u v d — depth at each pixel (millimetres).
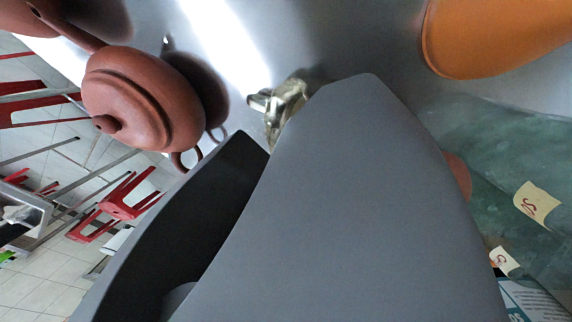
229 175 66
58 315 2096
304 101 99
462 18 79
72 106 1201
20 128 1455
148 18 113
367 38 102
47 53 140
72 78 152
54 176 1944
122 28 119
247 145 81
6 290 1884
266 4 99
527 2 64
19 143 1608
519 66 92
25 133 1491
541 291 208
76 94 996
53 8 100
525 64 92
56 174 1904
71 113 1247
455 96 116
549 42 71
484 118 122
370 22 97
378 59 108
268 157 95
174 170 1520
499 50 79
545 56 96
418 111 126
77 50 134
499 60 84
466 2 76
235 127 160
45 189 1958
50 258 2201
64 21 86
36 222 820
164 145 122
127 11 112
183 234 50
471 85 110
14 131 1496
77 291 2282
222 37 113
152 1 106
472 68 93
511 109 116
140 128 104
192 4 104
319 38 106
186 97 113
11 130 1493
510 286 221
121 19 115
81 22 120
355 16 97
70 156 1623
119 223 2660
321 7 96
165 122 109
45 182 2084
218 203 62
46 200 716
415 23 95
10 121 842
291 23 103
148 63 99
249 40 112
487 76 98
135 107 97
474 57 87
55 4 102
